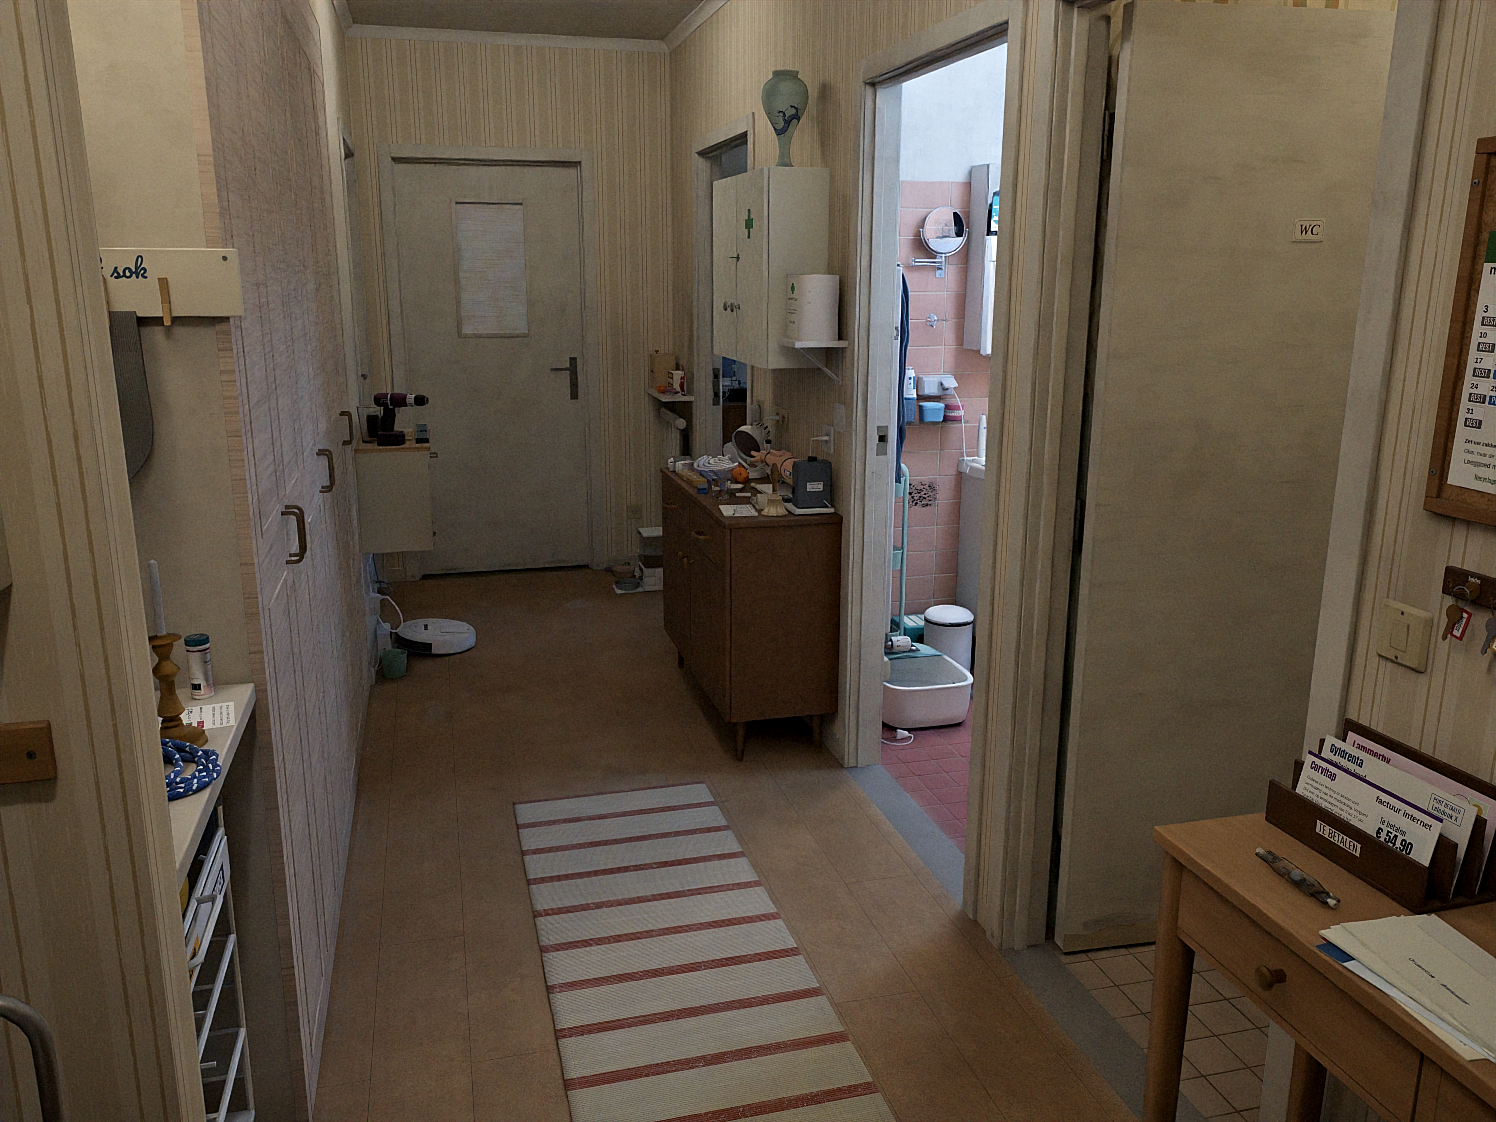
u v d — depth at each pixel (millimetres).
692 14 5012
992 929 2753
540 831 3299
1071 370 2436
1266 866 1466
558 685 4465
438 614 5378
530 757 3808
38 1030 1025
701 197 5295
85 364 1027
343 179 4559
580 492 6135
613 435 6049
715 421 5552
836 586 3687
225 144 1857
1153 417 2439
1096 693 2567
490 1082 2292
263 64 2395
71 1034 1156
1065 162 2319
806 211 3572
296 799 2210
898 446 3736
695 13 4983
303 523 2305
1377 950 1263
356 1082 2293
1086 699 2565
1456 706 1462
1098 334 2413
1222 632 2595
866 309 3396
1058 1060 2359
